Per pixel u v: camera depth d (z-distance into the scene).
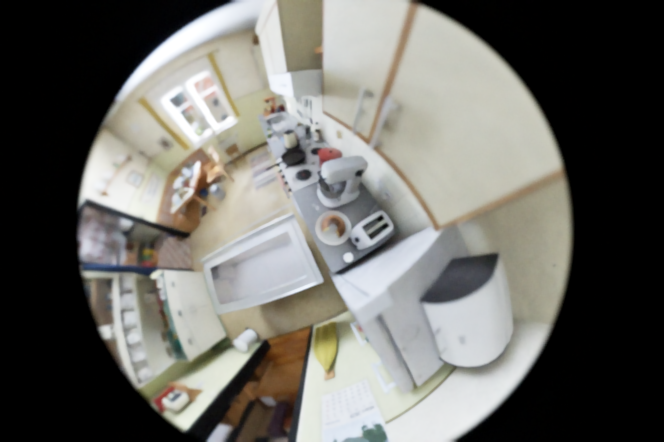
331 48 0.118
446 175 0.159
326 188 0.922
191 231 1.742
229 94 0.915
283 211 1.908
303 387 0.357
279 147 1.178
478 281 0.129
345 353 0.620
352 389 0.281
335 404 0.211
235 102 1.140
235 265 1.084
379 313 0.243
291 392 0.870
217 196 1.838
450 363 0.122
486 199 0.094
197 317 0.870
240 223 1.834
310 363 0.606
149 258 1.260
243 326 1.294
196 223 1.722
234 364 0.633
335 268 0.801
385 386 0.185
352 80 0.184
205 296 1.236
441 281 0.247
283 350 1.212
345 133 0.803
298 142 1.203
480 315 0.100
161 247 1.554
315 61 0.335
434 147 0.152
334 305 1.496
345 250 0.839
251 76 0.843
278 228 0.970
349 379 0.360
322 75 0.236
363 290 0.336
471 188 0.117
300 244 0.935
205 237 1.729
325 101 0.345
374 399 0.186
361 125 0.299
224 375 0.432
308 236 1.793
